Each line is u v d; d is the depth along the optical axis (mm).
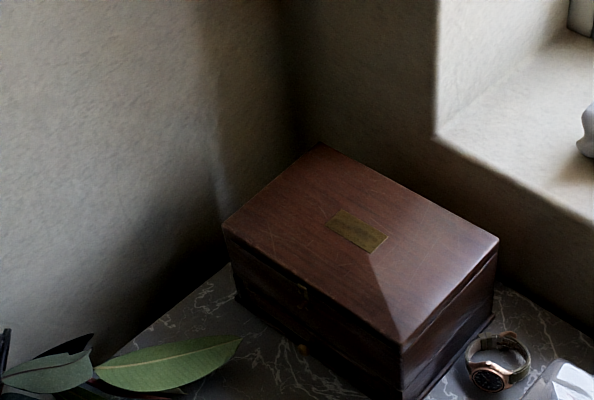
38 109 917
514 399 977
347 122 1176
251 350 1062
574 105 1060
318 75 1160
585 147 964
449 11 930
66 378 924
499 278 1125
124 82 984
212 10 1027
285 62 1174
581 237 956
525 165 1000
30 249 1009
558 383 984
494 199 1033
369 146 1170
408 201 995
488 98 1085
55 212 1008
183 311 1114
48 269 1047
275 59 1156
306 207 1006
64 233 1036
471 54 1013
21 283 1026
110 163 1032
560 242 988
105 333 1188
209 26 1037
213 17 1034
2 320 1034
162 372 986
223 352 1008
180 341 1046
